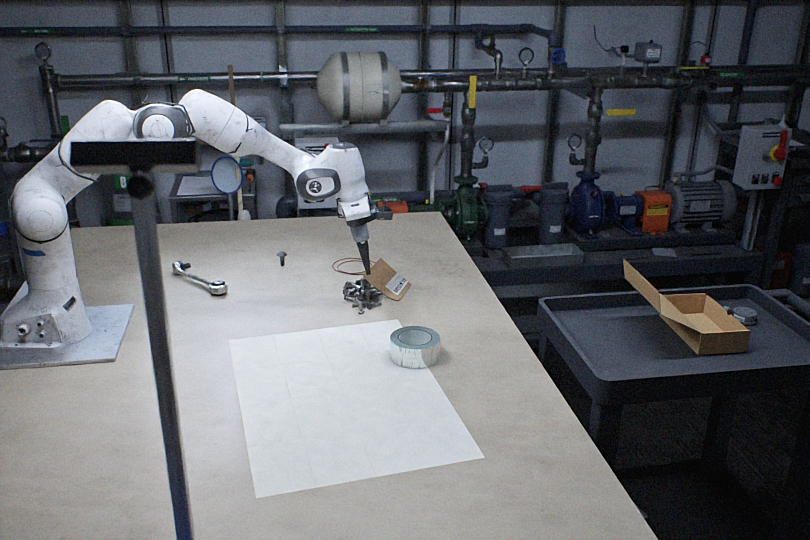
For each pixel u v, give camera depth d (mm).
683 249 3603
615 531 1294
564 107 3862
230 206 3120
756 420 3094
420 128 3327
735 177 3429
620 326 2095
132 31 3307
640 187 4106
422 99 3674
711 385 1798
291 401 1653
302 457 1472
